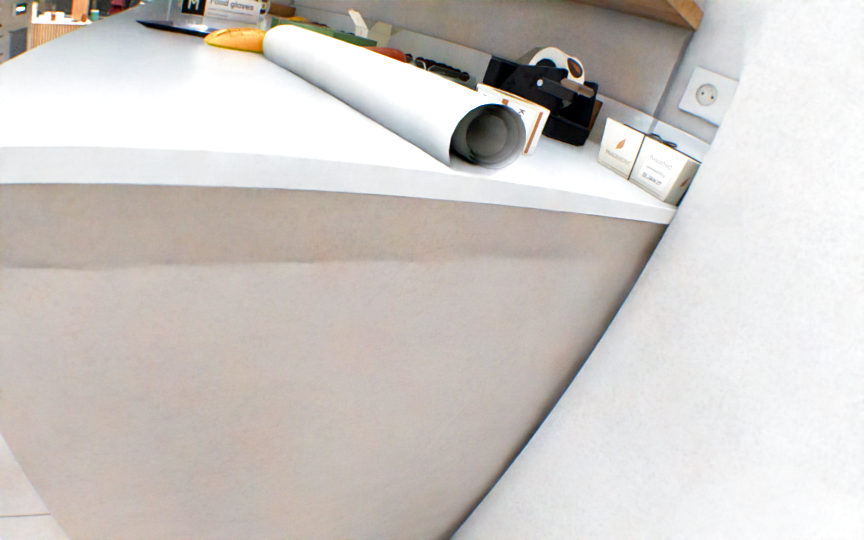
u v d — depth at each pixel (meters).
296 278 0.253
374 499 0.505
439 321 0.346
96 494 0.269
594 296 0.462
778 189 0.330
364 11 1.600
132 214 0.181
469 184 0.261
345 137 0.246
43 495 0.241
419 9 1.261
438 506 0.646
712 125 0.591
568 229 0.361
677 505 0.412
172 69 0.297
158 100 0.215
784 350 0.327
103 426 0.239
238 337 0.256
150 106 0.202
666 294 0.440
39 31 3.026
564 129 0.556
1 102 0.154
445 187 0.254
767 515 0.320
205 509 0.349
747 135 0.351
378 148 0.245
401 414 0.405
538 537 0.594
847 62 0.253
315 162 0.204
